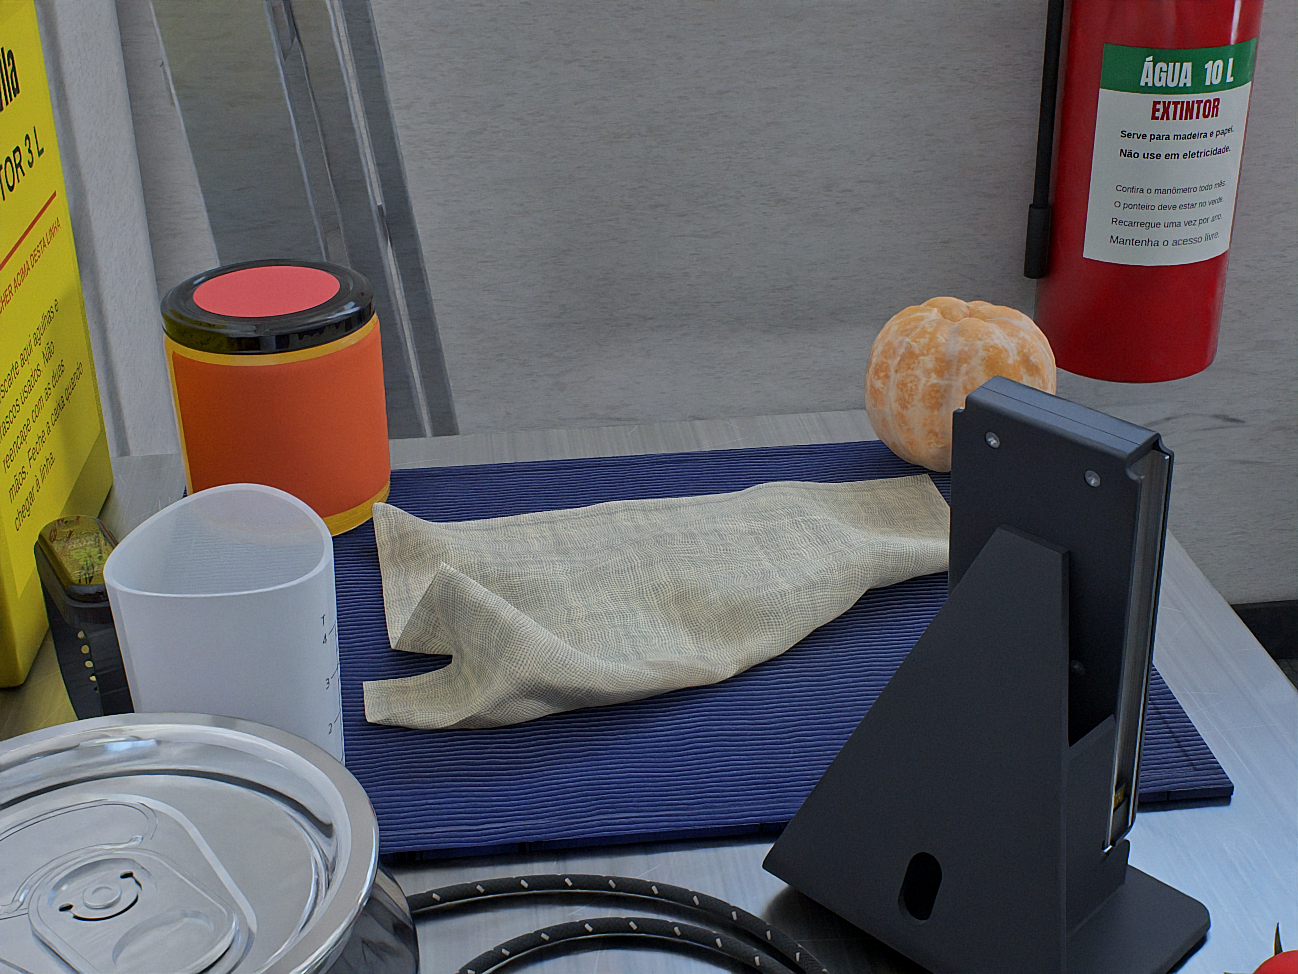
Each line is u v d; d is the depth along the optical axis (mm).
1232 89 1633
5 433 536
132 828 208
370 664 547
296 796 211
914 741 418
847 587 558
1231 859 464
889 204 1848
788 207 1837
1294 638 2137
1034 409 389
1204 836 473
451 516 632
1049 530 396
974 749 408
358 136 1019
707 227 1836
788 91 1784
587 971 431
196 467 606
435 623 528
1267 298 1947
